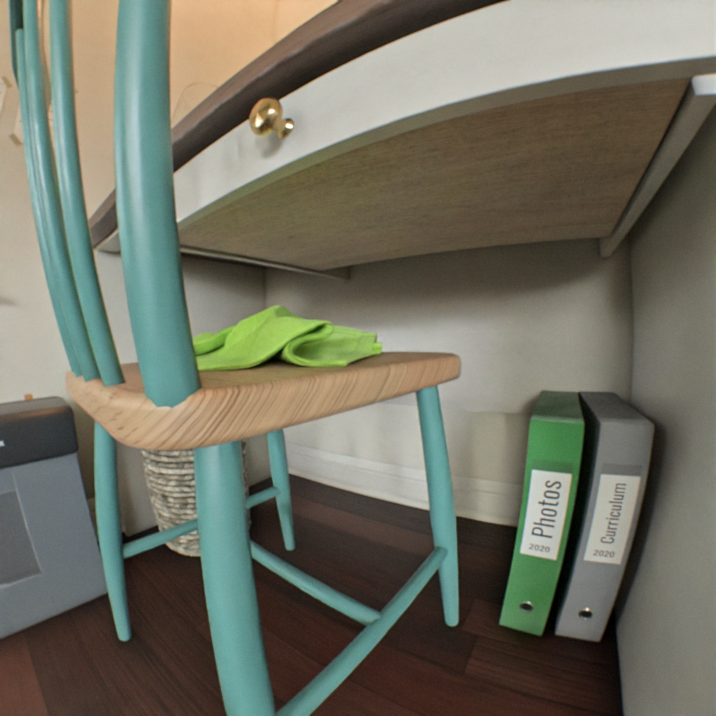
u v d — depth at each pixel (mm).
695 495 226
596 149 205
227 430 159
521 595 404
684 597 197
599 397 491
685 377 280
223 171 299
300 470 1118
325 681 218
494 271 664
